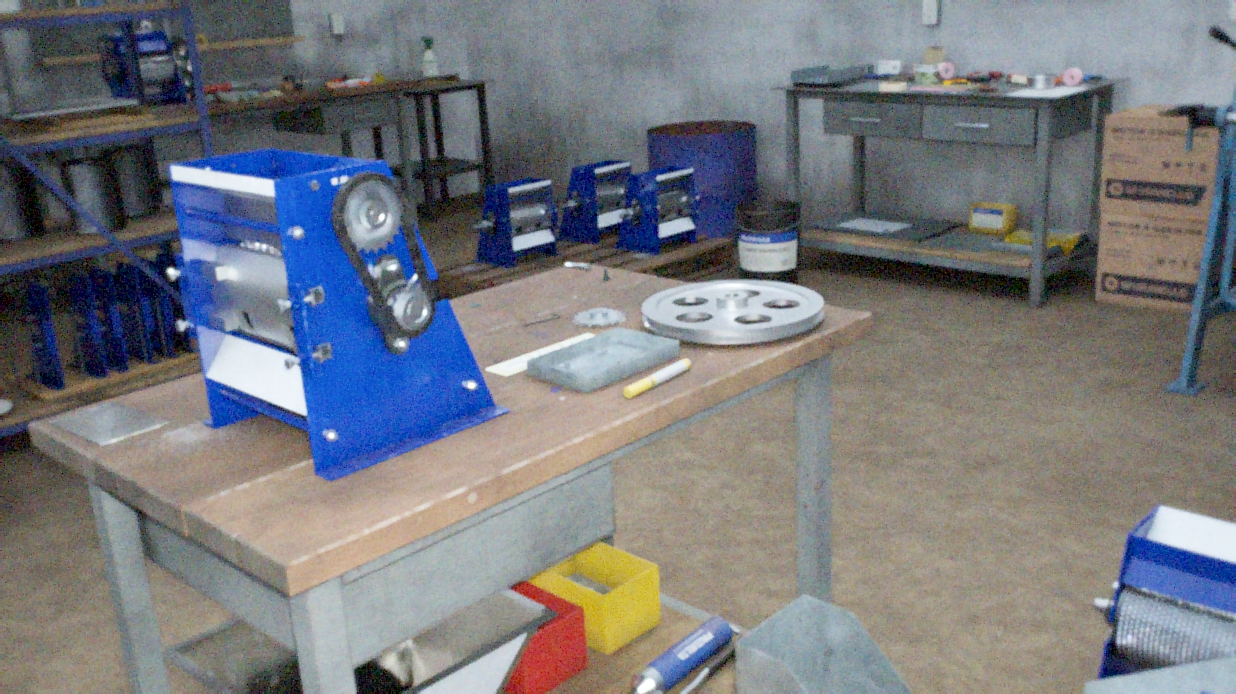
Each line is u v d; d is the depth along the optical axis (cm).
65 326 545.2
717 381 171.2
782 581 284.5
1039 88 477.4
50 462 385.1
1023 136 470.6
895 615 267.0
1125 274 477.9
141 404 174.9
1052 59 522.4
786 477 341.3
